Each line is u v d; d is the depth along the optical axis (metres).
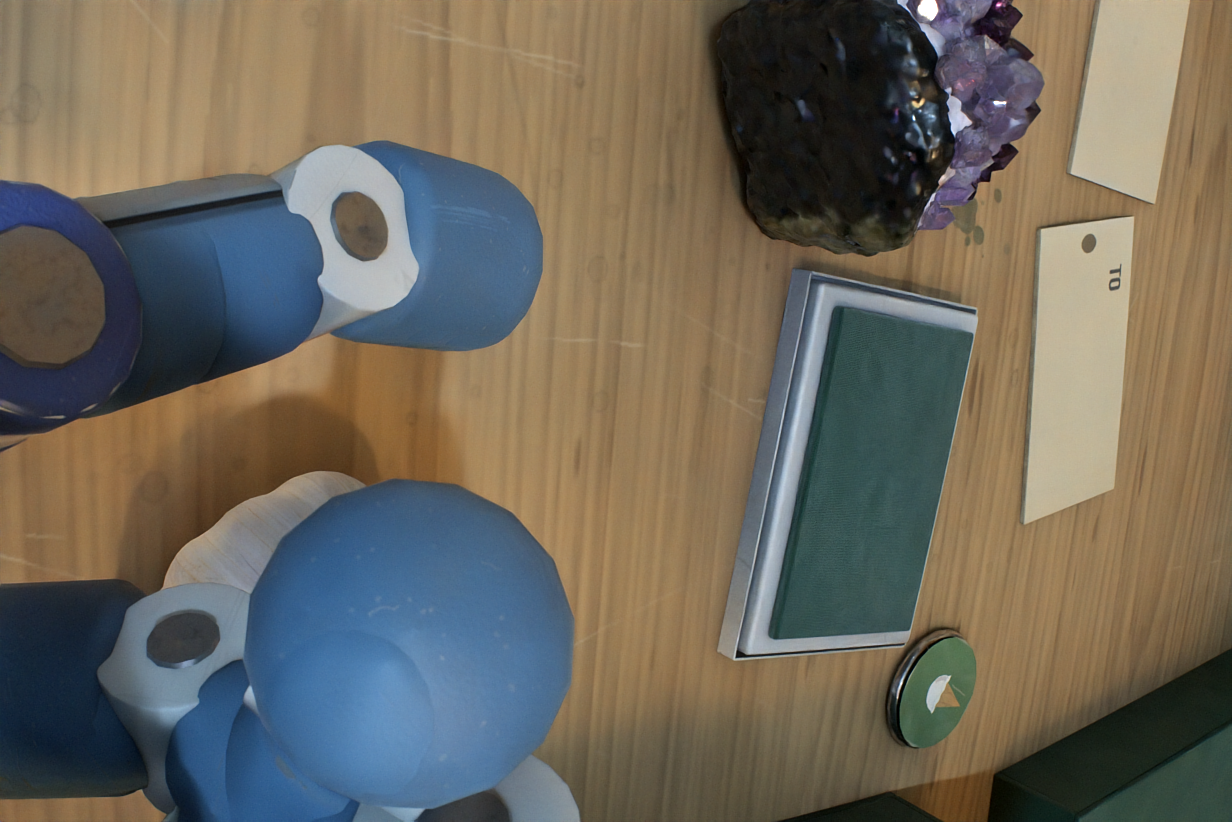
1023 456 0.354
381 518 0.069
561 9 0.232
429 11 0.216
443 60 0.220
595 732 0.276
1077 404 0.362
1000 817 0.381
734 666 0.298
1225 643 0.469
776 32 0.232
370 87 0.213
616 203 0.249
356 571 0.067
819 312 0.278
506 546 0.071
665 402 0.268
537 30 0.230
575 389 0.253
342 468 0.225
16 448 0.189
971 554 0.348
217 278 0.094
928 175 0.226
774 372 0.285
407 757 0.066
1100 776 0.378
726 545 0.288
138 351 0.089
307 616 0.067
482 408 0.240
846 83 0.225
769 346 0.283
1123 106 0.347
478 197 0.120
